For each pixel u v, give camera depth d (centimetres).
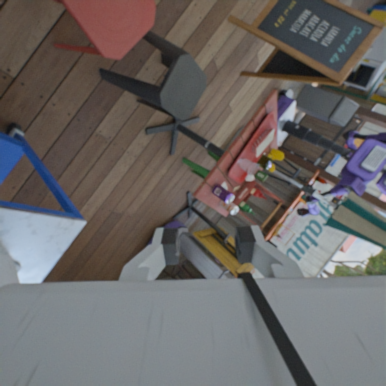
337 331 6.8
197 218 325.5
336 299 7.8
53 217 54.2
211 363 6.2
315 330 6.9
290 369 5.4
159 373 6.0
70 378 6.0
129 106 132.0
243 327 7.0
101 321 7.3
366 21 132.4
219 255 214.1
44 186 121.6
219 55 163.2
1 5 74.7
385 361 6.1
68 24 89.3
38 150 108.6
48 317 7.5
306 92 331.0
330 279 8.6
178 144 188.7
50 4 82.2
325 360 6.2
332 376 5.8
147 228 232.7
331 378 5.8
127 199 180.7
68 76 99.8
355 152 242.2
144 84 93.7
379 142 237.3
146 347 6.6
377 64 238.6
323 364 6.1
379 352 6.3
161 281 8.8
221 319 7.3
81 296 8.2
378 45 241.3
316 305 7.6
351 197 207.5
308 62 135.4
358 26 133.2
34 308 7.8
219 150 143.7
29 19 80.5
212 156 230.9
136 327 7.1
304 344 6.5
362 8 327.7
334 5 136.5
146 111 143.5
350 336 6.7
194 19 130.5
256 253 11.9
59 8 84.7
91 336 6.9
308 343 6.5
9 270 48.9
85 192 144.9
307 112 349.5
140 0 64.8
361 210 193.6
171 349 6.5
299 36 138.7
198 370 6.0
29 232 51.6
